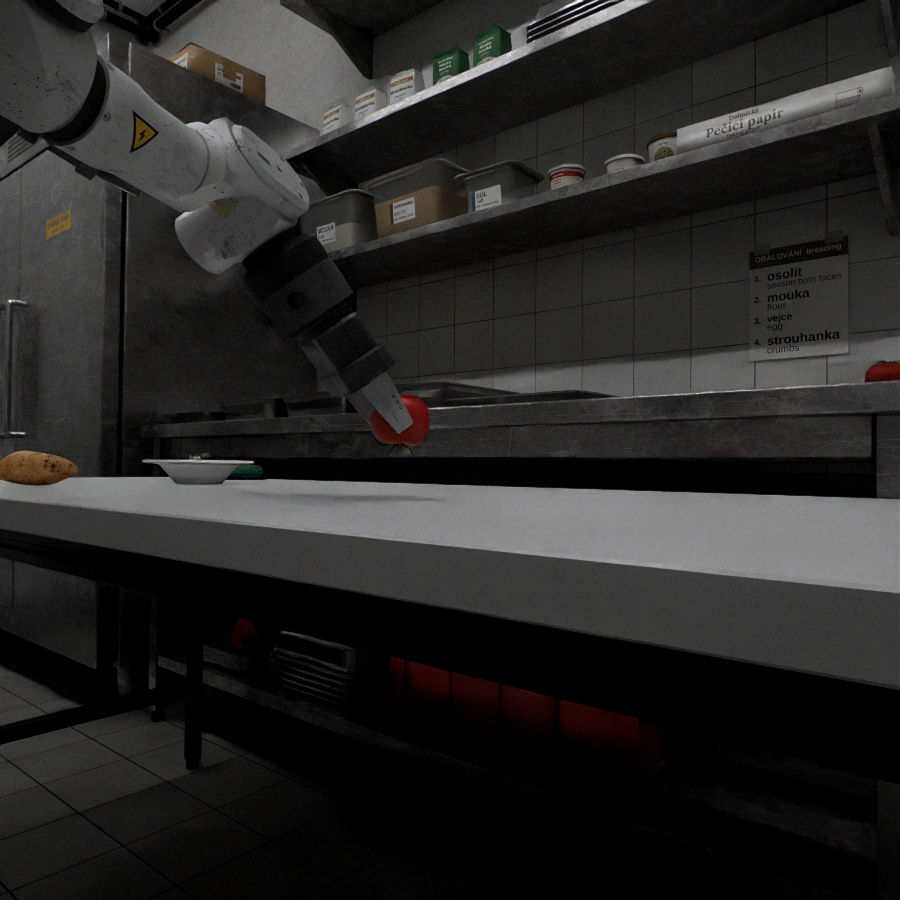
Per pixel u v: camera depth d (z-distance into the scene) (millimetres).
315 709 1636
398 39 2473
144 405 2176
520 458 2034
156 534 486
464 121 2105
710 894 1276
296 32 2843
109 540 530
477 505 621
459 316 2266
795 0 1548
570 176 1803
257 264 679
